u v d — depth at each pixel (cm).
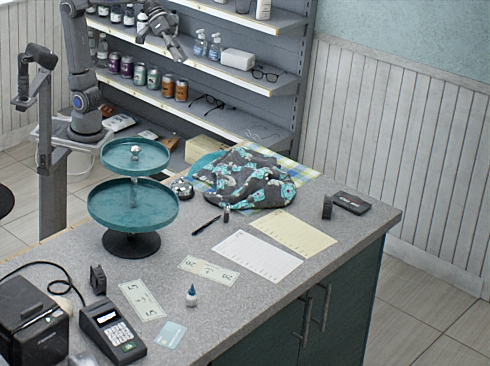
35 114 486.0
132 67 464.5
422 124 362.9
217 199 251.6
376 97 376.3
